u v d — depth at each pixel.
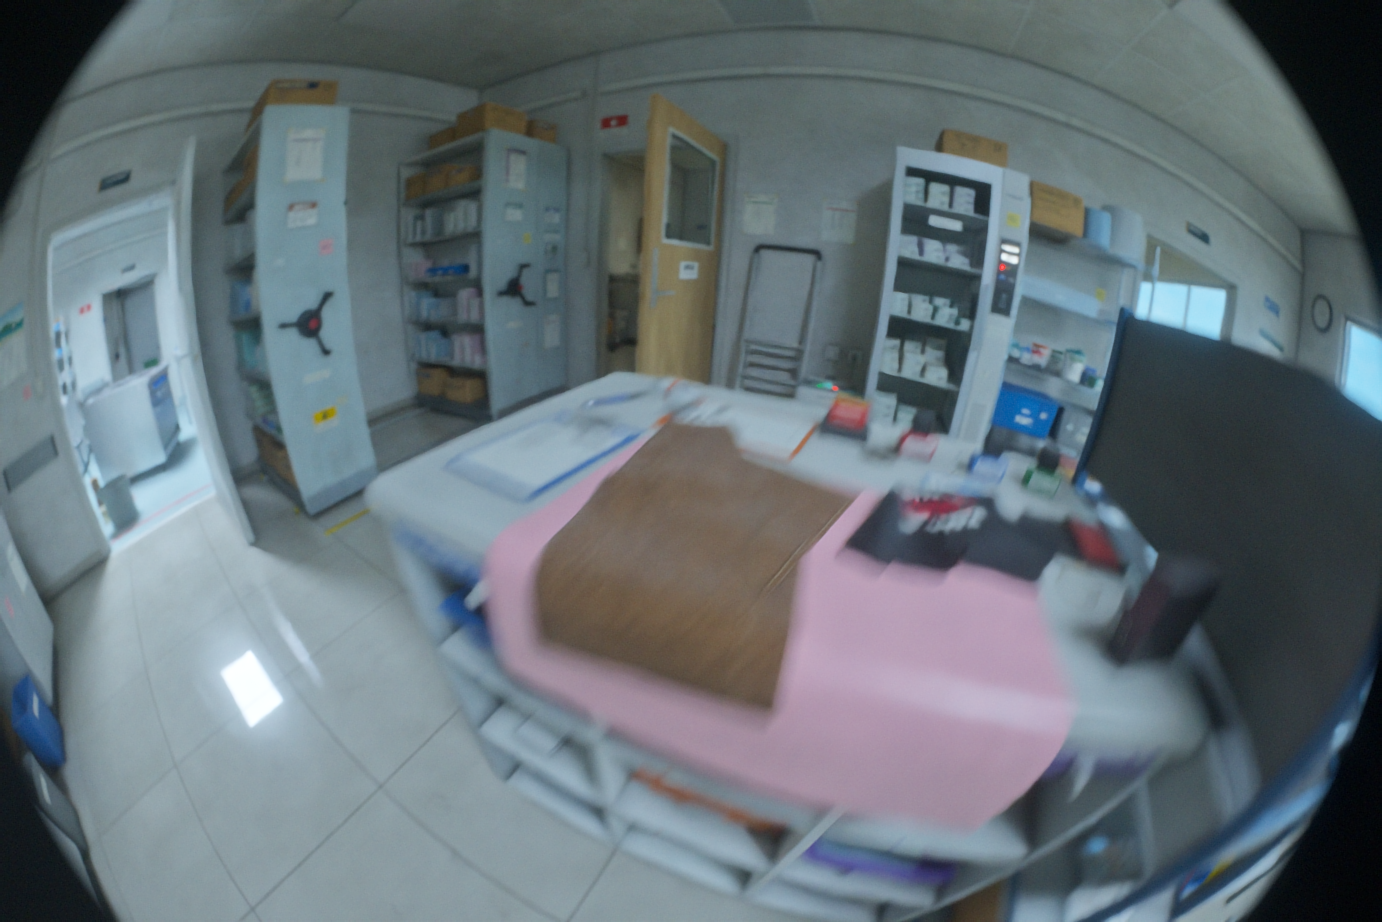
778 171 2.386
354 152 2.159
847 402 0.666
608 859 0.767
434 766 0.914
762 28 1.926
